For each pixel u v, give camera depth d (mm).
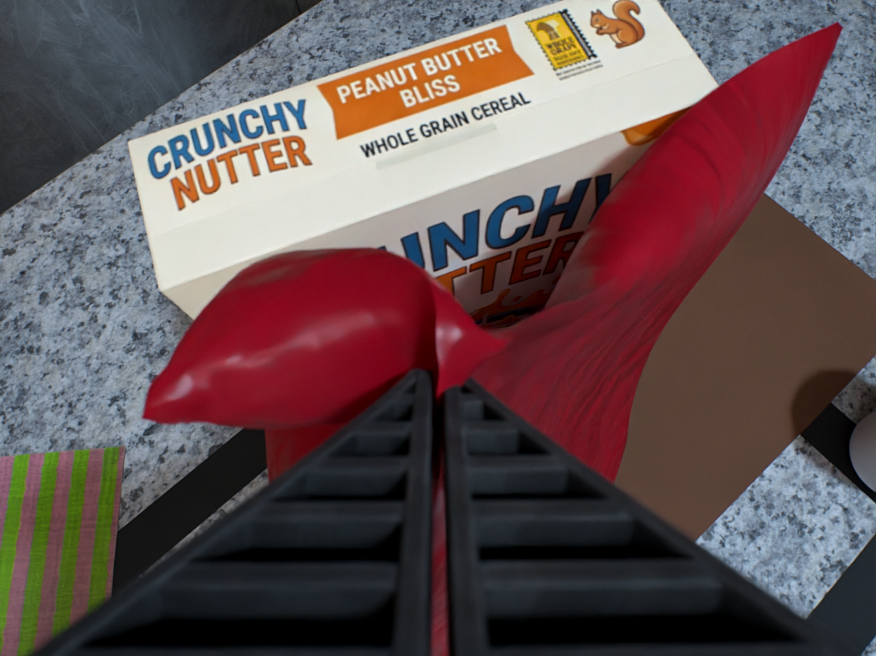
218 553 65
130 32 805
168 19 829
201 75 931
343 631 59
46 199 576
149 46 838
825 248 514
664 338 491
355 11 647
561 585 57
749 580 57
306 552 69
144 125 604
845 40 601
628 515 68
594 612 58
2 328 528
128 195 573
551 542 69
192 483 470
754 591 55
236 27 914
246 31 931
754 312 495
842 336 484
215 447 480
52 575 448
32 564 452
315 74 617
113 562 449
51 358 515
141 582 57
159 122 604
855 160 549
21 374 511
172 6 820
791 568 427
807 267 508
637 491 448
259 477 469
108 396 500
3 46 709
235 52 944
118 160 589
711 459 454
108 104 857
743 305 498
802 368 476
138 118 907
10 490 473
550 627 59
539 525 68
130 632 55
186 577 58
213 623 59
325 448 83
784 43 603
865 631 410
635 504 69
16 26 704
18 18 700
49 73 769
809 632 50
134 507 465
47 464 480
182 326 520
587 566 59
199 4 846
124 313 527
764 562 429
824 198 536
